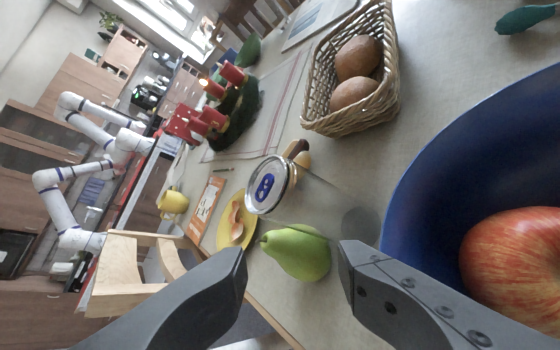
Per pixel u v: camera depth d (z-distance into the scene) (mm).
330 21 519
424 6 324
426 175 153
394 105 269
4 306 2421
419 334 57
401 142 267
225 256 90
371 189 273
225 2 2507
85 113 2976
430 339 53
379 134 296
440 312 52
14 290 2464
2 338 2418
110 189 3423
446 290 60
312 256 245
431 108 255
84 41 3200
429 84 269
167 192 781
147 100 3425
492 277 109
